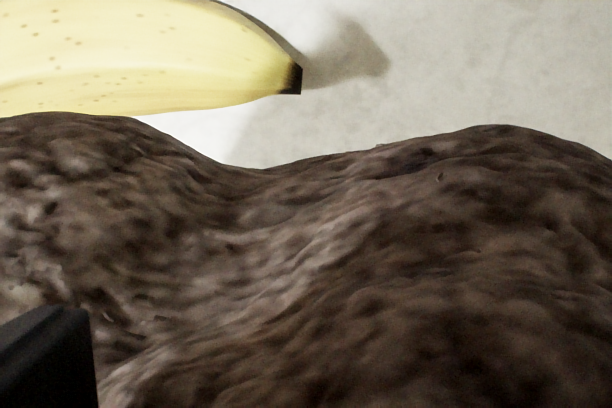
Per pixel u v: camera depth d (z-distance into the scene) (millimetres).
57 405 85
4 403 74
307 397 85
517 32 358
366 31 363
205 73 338
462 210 107
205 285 117
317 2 360
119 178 125
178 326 113
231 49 340
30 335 87
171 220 123
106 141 130
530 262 99
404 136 380
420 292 93
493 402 81
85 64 336
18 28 340
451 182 112
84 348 93
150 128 142
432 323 88
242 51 341
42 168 125
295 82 348
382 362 85
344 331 91
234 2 362
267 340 101
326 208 118
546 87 366
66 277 116
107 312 115
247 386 91
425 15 358
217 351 102
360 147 384
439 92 371
